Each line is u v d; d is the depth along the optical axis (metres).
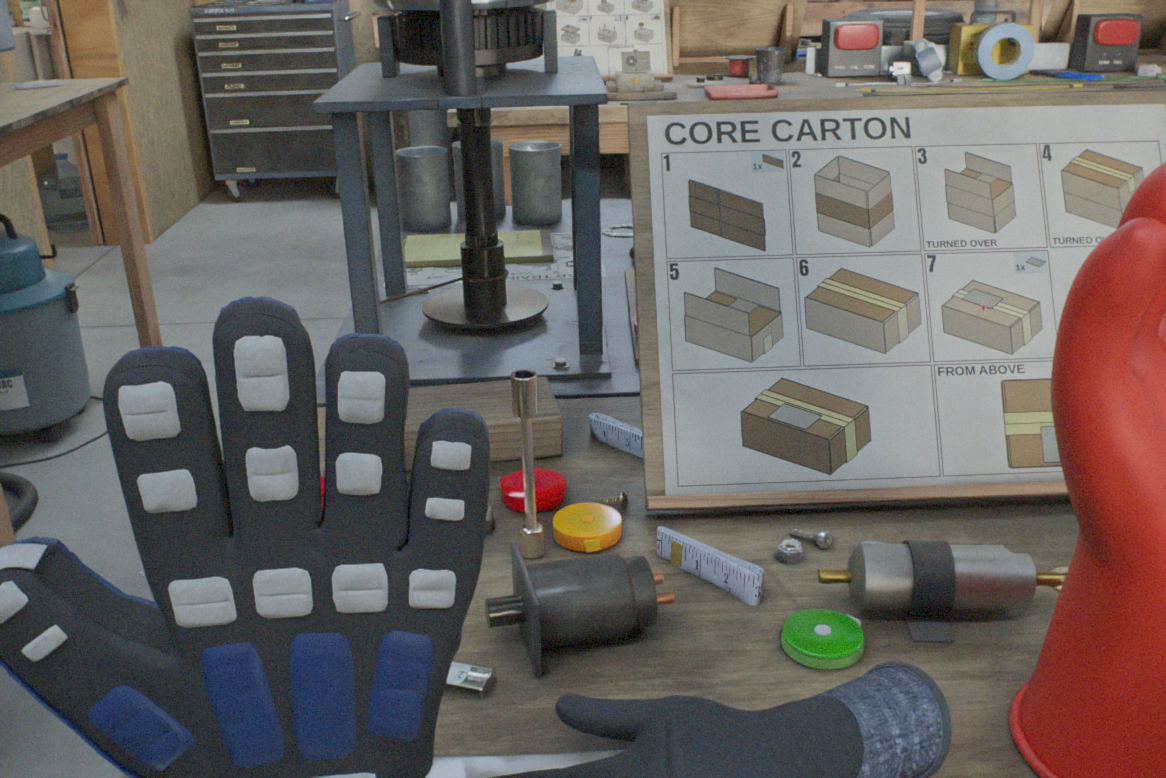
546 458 0.910
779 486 0.818
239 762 0.416
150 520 0.380
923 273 0.844
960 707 0.613
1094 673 0.529
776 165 0.855
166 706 0.404
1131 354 0.478
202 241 4.835
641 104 0.861
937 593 0.666
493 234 1.168
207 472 0.377
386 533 0.394
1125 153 0.861
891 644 0.668
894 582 0.670
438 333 1.175
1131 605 0.501
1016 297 0.842
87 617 0.393
